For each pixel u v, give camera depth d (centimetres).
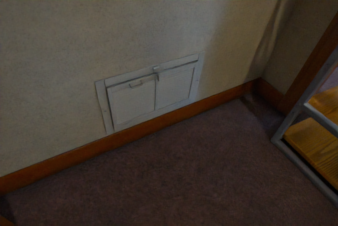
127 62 64.6
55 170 78.1
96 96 67.1
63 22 48.3
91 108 69.3
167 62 72.6
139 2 54.2
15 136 61.6
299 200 79.1
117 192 76.4
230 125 101.8
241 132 99.3
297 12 88.8
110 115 75.4
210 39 76.5
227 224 71.7
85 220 69.4
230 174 84.3
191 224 70.9
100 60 59.5
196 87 91.0
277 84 108.3
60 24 48.2
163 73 74.2
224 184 81.3
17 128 60.2
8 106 54.6
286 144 96.4
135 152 88.1
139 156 86.9
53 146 71.8
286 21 93.6
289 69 100.1
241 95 115.5
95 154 84.0
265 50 100.5
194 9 64.3
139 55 65.2
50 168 76.2
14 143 63.0
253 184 82.1
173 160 86.8
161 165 84.9
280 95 107.8
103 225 68.8
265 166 87.9
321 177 86.2
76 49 53.9
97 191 76.1
